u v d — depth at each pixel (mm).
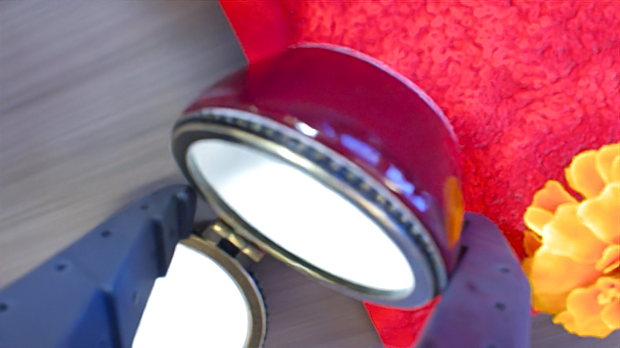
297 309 141
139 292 85
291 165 67
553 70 105
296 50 80
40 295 69
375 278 99
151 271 91
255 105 68
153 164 121
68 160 121
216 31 106
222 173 101
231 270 116
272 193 109
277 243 108
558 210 103
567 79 105
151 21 106
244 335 129
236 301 130
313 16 101
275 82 71
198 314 134
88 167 122
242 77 74
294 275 136
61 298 69
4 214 129
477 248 89
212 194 100
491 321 72
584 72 105
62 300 69
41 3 105
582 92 107
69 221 129
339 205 109
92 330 70
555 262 108
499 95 107
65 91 113
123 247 81
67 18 106
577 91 107
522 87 106
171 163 121
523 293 79
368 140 66
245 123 68
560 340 145
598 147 112
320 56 76
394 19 101
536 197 117
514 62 104
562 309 116
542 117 109
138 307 85
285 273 135
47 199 126
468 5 99
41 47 109
